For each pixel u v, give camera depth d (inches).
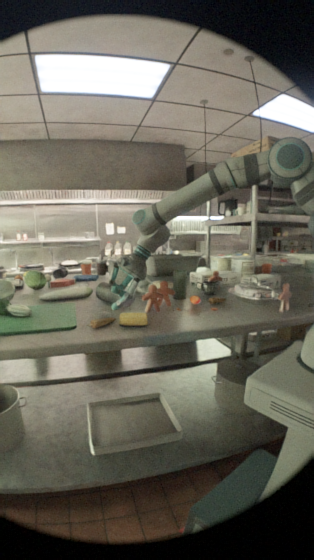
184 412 50.00
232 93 82.61
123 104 93.77
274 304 41.82
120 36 55.34
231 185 22.64
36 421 48.11
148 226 28.30
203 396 55.10
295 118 95.42
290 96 76.85
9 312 38.09
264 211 70.63
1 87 75.00
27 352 27.58
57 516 34.88
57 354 28.29
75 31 52.09
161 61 66.65
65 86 79.75
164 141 133.81
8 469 35.64
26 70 67.63
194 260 80.32
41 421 48.16
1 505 35.53
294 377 19.09
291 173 18.78
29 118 100.67
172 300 47.60
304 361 20.87
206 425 45.54
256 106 90.22
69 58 64.59
